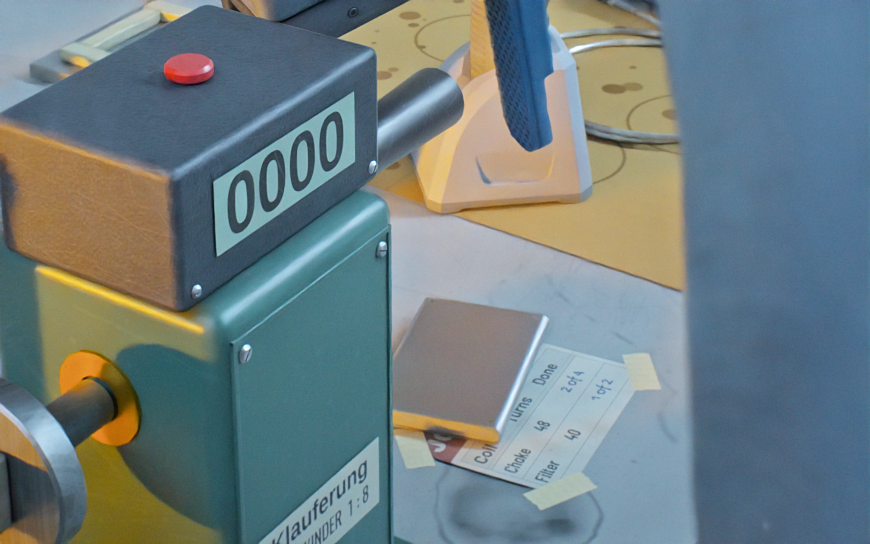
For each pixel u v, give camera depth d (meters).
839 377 0.175
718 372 0.201
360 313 0.656
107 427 0.631
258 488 0.625
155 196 0.576
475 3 1.034
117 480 0.640
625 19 1.273
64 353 0.634
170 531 0.633
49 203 0.605
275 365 0.618
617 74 1.196
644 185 1.064
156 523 0.636
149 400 0.617
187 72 0.621
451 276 0.982
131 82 0.627
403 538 0.794
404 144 0.736
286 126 0.612
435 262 0.995
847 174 0.178
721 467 0.199
